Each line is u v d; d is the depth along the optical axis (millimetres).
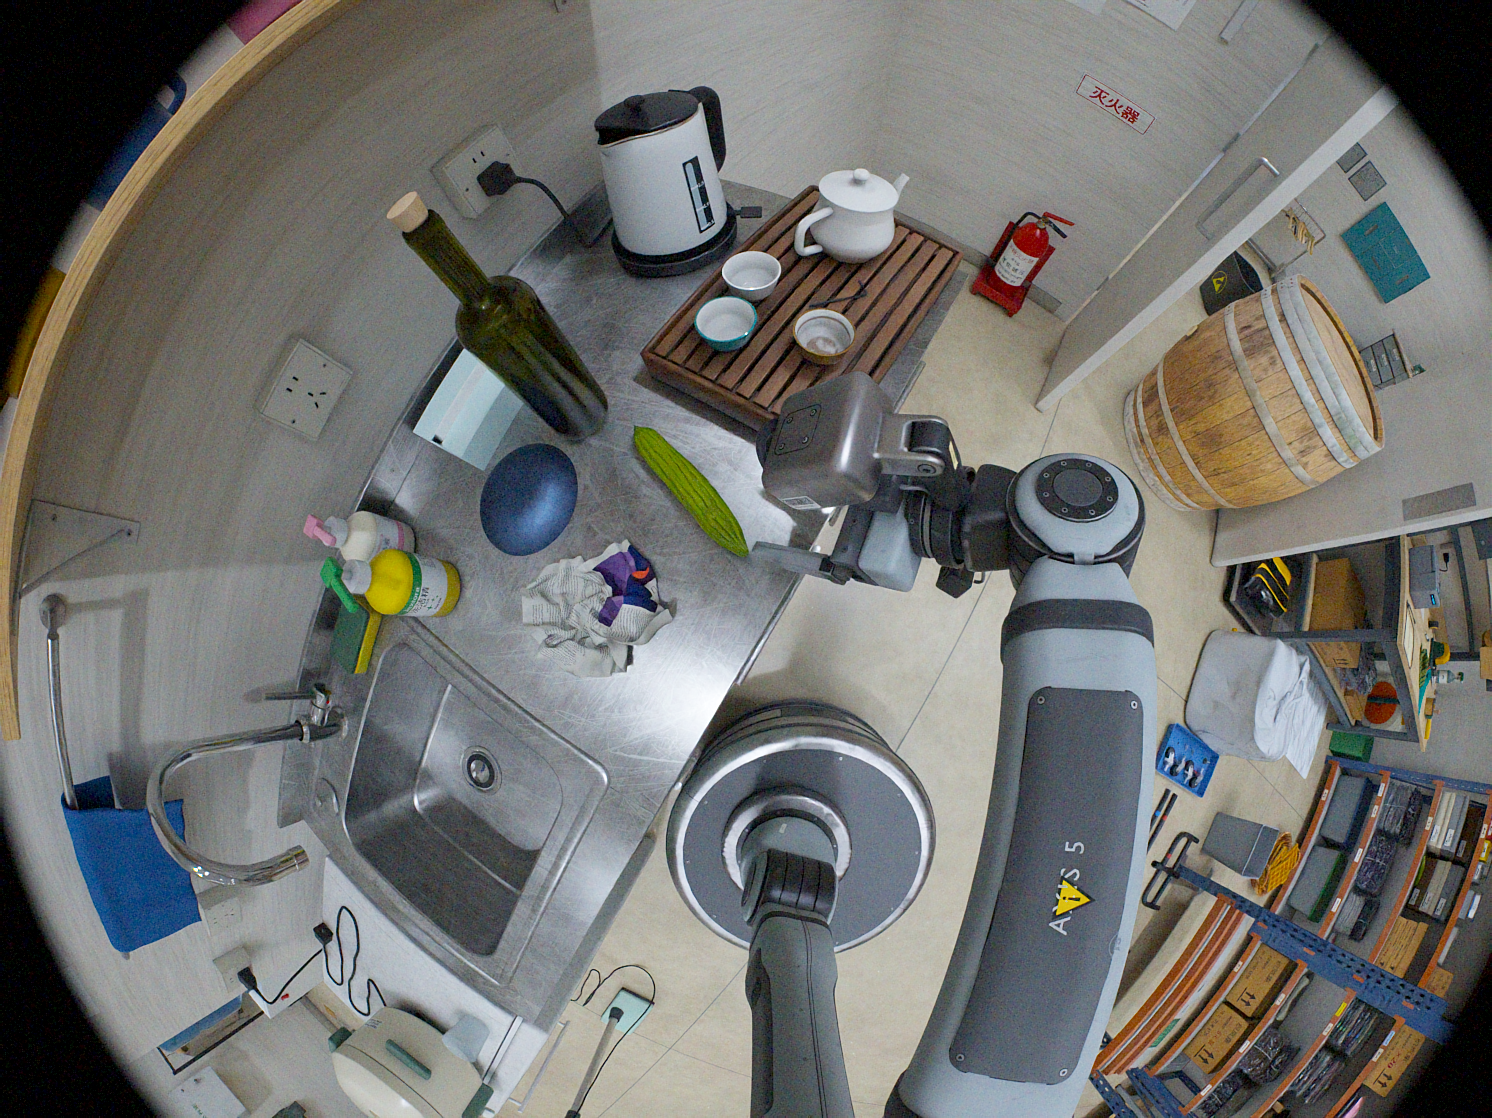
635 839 447
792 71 499
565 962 434
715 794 845
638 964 1237
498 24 122
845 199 343
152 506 125
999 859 152
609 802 449
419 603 391
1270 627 1227
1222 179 373
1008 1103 84
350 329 279
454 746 617
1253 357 650
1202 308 1423
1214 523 1342
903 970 1240
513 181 280
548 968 433
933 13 435
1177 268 582
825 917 572
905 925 1252
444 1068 332
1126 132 513
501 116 237
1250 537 1115
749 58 404
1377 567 814
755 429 467
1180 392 976
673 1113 1173
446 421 412
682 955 1242
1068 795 146
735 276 420
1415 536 506
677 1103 1180
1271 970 889
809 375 429
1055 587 192
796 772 848
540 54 193
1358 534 578
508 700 451
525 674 457
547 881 438
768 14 320
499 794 613
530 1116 1142
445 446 422
